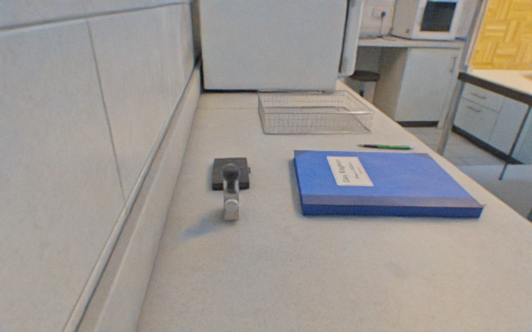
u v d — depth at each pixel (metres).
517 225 0.538
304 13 1.111
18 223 0.188
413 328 0.360
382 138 0.864
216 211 0.543
